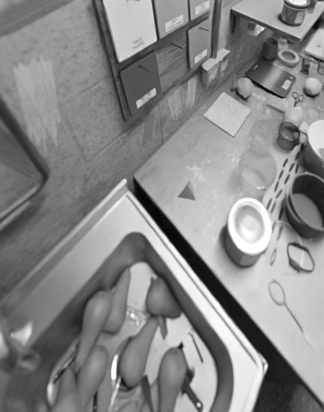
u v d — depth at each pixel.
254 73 1.156
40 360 0.530
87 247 0.625
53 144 0.467
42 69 0.391
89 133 0.534
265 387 0.910
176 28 0.595
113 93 0.547
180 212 0.679
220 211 0.687
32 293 0.553
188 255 0.927
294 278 0.580
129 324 0.641
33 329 0.510
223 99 1.026
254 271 0.587
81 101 0.482
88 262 0.601
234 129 0.907
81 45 0.434
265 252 0.615
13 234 0.471
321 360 0.483
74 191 0.566
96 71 0.484
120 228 0.662
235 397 0.457
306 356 0.486
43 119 0.429
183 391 0.545
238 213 0.585
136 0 0.435
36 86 0.394
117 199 0.706
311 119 0.972
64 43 0.406
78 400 0.503
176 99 0.796
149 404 0.519
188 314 0.637
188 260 0.967
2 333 0.308
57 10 0.377
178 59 0.692
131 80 0.544
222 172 0.778
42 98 0.411
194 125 0.916
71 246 0.612
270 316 0.528
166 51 0.630
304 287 0.569
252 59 1.270
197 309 0.552
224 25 0.882
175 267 0.603
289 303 0.546
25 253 0.515
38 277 0.555
